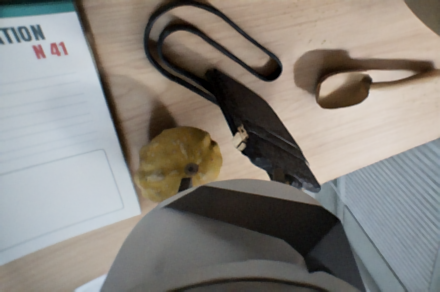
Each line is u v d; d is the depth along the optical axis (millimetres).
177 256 79
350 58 338
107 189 290
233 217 78
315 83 336
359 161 426
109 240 332
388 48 351
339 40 321
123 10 236
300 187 205
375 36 336
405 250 1244
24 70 222
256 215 76
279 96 327
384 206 1297
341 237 68
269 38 291
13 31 209
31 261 309
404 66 373
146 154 257
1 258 283
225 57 284
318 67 328
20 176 255
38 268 315
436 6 194
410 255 1221
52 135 249
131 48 251
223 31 272
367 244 1784
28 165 253
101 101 250
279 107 334
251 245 79
